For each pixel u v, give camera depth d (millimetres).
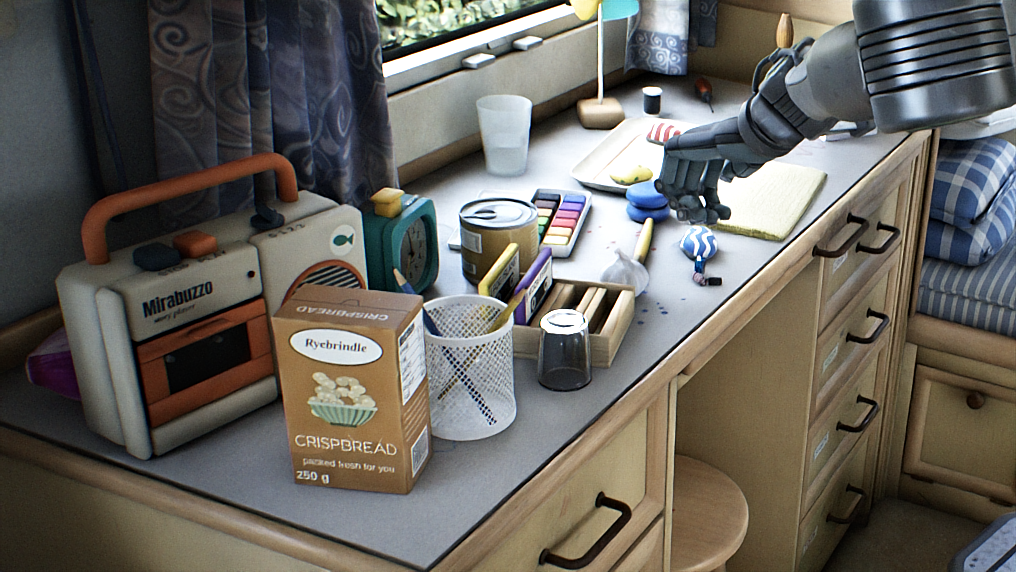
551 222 1441
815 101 931
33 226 1055
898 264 2050
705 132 1223
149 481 937
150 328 918
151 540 963
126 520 963
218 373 1010
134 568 986
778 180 1622
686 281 1346
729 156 1209
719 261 1401
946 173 2222
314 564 901
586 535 1162
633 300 1247
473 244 1265
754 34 2031
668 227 1470
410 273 1225
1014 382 2208
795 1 1975
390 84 1418
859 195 1654
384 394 915
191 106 1076
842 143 1812
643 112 1824
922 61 801
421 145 1484
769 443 1785
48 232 1070
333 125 1241
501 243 1262
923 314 2230
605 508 1189
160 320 923
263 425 1019
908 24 798
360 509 936
